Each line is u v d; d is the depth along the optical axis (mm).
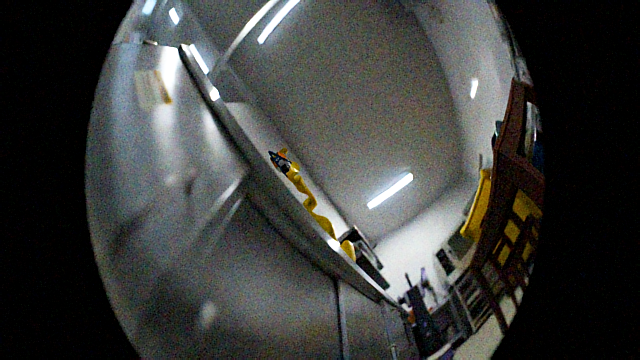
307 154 2899
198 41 1800
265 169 292
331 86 2230
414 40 1457
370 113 2305
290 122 2655
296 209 317
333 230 911
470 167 1820
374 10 1408
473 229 841
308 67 2137
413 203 2938
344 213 3424
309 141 2766
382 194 2953
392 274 2567
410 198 2895
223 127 250
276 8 1623
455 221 1924
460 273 932
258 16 1534
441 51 1235
